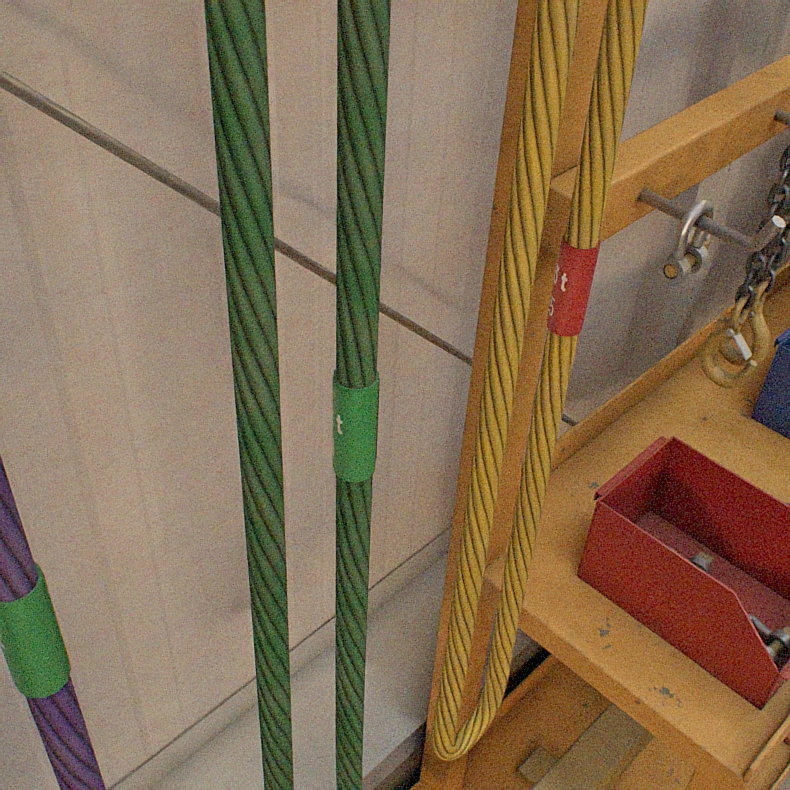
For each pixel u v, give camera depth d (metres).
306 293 1.091
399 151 1.086
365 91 0.411
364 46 0.398
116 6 0.752
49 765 1.186
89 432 0.957
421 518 1.591
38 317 0.845
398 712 1.489
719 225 0.815
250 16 0.347
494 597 1.141
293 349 1.125
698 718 1.015
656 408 1.374
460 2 1.035
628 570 1.075
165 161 0.860
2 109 0.728
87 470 0.982
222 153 0.382
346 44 0.400
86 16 0.739
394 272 1.194
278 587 0.560
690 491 1.161
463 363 1.433
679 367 1.434
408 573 1.651
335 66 0.951
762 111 0.961
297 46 0.903
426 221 1.189
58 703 0.464
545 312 0.928
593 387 1.847
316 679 1.524
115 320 0.910
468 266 1.310
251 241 0.406
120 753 1.287
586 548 1.110
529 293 0.601
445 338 1.360
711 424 1.355
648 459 1.113
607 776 1.298
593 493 1.246
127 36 0.772
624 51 0.546
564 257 0.641
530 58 0.510
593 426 1.299
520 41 0.758
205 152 0.887
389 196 1.112
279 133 0.941
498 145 1.219
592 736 1.333
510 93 0.788
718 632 1.017
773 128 1.004
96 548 1.050
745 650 1.001
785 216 0.997
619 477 1.088
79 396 0.924
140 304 0.922
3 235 0.780
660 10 1.339
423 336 1.114
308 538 1.362
